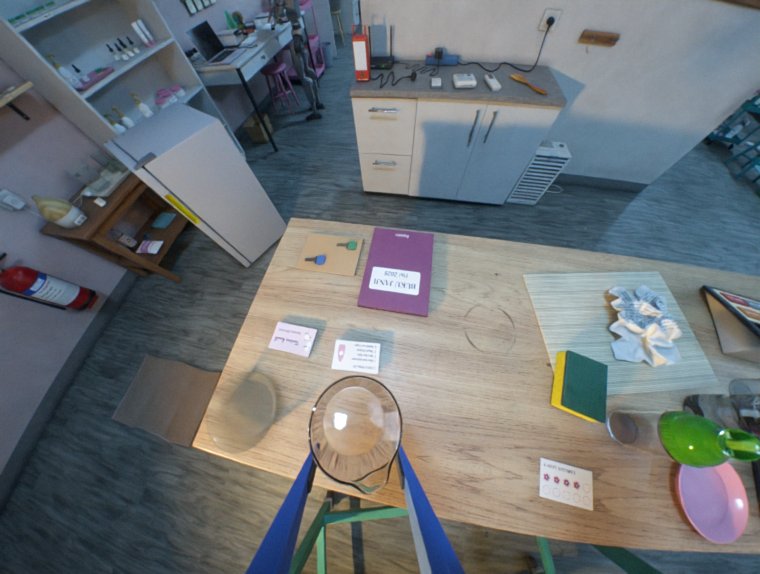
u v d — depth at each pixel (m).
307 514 0.958
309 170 2.074
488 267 0.486
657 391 0.351
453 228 1.649
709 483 0.280
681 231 1.515
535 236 1.572
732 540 0.234
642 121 1.272
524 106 1.050
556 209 1.676
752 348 0.321
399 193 1.736
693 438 0.221
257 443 0.361
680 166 1.841
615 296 0.432
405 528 0.915
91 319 1.374
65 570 0.859
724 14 0.770
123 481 1.039
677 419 0.244
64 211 0.992
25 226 1.029
